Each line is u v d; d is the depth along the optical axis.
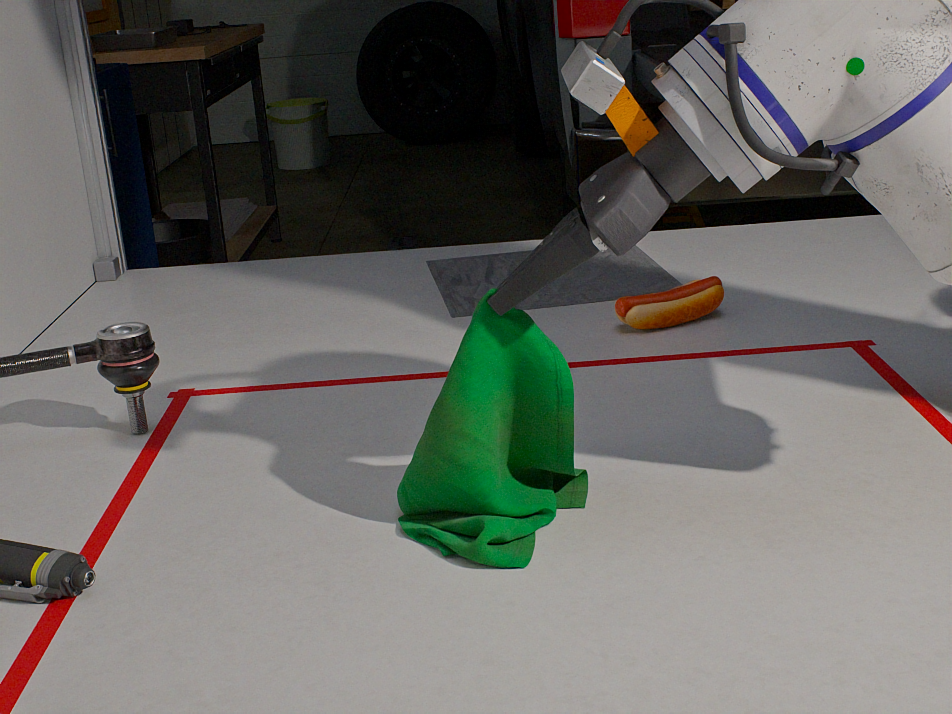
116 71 3.319
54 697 0.708
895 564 0.788
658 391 1.114
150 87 3.937
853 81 0.739
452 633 0.745
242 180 6.819
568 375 0.849
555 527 0.870
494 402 0.855
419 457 0.866
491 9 7.968
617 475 0.947
